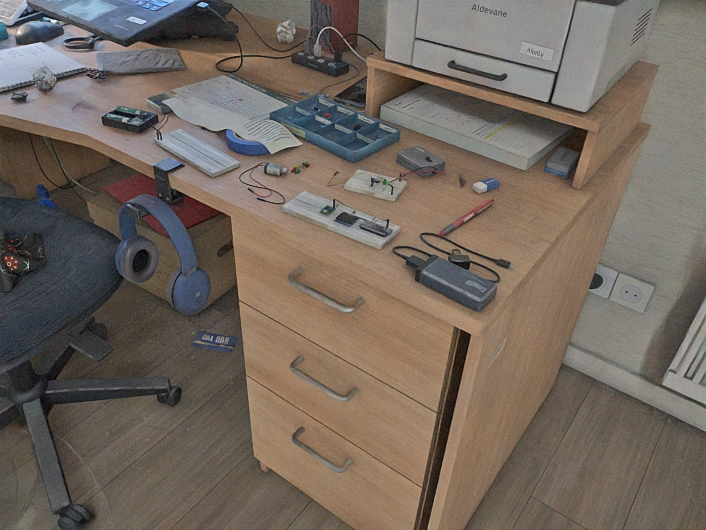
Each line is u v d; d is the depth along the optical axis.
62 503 1.207
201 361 1.639
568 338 1.471
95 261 1.173
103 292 1.161
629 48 0.992
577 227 0.969
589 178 0.984
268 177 0.957
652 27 1.175
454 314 0.730
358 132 1.062
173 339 1.700
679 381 1.391
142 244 1.058
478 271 0.787
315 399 1.056
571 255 1.028
